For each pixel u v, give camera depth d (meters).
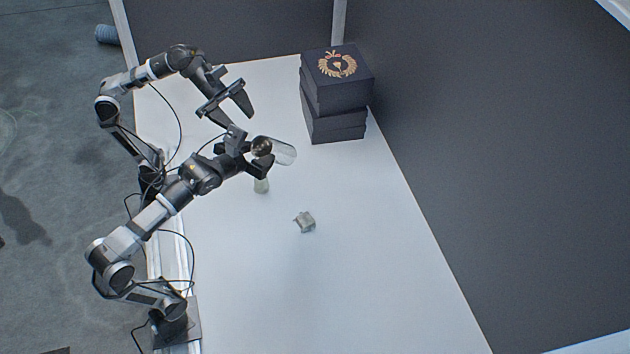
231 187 1.774
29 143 2.853
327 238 1.651
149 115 1.990
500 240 1.280
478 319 1.470
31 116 2.990
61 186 2.666
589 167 0.940
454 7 1.293
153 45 2.048
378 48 1.842
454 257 1.549
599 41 0.865
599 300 0.977
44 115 2.998
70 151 2.824
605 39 0.853
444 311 1.500
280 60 2.232
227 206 1.721
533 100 1.060
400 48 1.657
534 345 1.218
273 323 1.462
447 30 1.348
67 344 2.136
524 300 1.225
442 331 1.461
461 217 1.459
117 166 2.764
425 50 1.490
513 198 1.193
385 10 1.720
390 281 1.558
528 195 1.135
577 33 0.910
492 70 1.182
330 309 1.494
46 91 3.131
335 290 1.534
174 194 1.090
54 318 2.207
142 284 1.217
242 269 1.570
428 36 1.456
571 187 0.996
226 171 1.167
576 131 0.956
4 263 2.370
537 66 1.029
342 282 1.551
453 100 1.383
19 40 3.449
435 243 1.650
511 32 1.090
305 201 1.744
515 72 1.101
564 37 0.942
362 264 1.593
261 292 1.523
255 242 1.634
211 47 2.125
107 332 2.174
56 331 2.170
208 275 1.554
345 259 1.603
